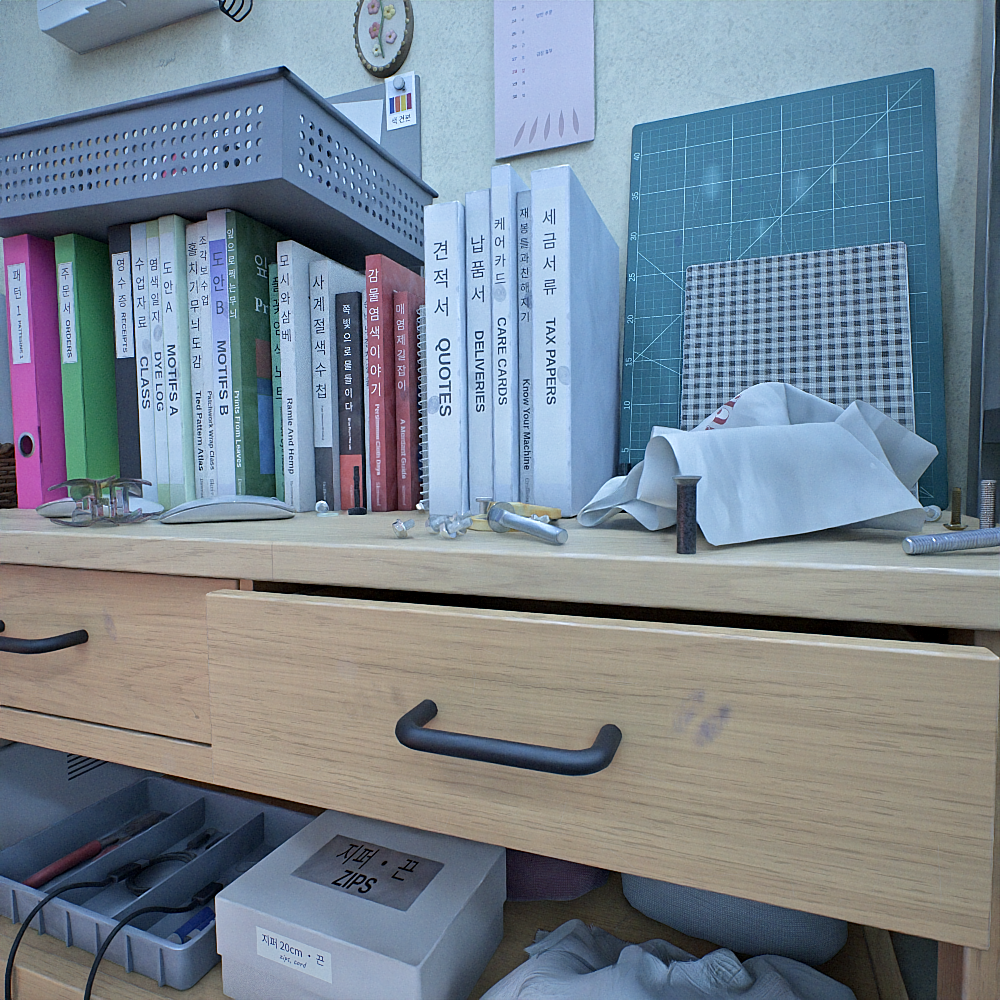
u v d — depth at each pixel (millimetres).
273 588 465
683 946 594
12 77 1116
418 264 809
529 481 565
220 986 554
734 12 707
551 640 323
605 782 317
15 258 742
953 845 266
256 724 394
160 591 477
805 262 635
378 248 750
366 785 368
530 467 564
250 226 646
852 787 278
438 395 570
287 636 382
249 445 648
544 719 327
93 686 509
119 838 754
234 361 638
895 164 641
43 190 672
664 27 734
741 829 296
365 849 601
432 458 576
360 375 662
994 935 296
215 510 542
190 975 549
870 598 293
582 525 490
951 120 643
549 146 780
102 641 503
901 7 652
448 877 560
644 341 703
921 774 268
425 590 376
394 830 633
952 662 262
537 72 779
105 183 639
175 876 647
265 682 390
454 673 344
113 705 503
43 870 689
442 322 564
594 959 541
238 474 645
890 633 390
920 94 643
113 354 764
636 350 705
